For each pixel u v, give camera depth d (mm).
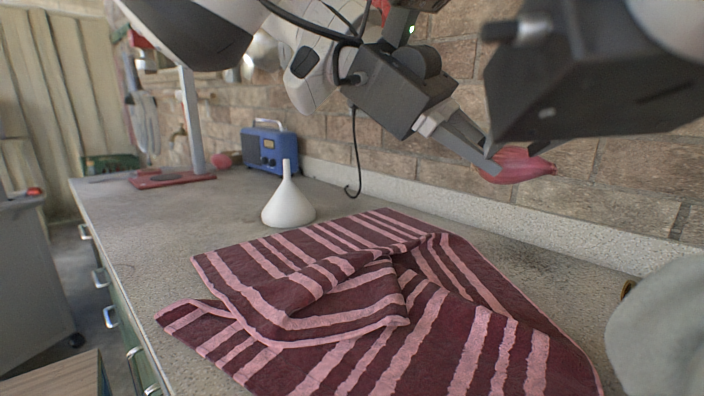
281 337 341
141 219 677
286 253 538
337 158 994
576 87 131
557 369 314
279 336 341
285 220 652
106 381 447
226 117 1506
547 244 589
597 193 533
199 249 552
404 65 293
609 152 510
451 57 663
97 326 1628
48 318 1373
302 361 316
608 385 305
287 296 389
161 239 586
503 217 638
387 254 492
